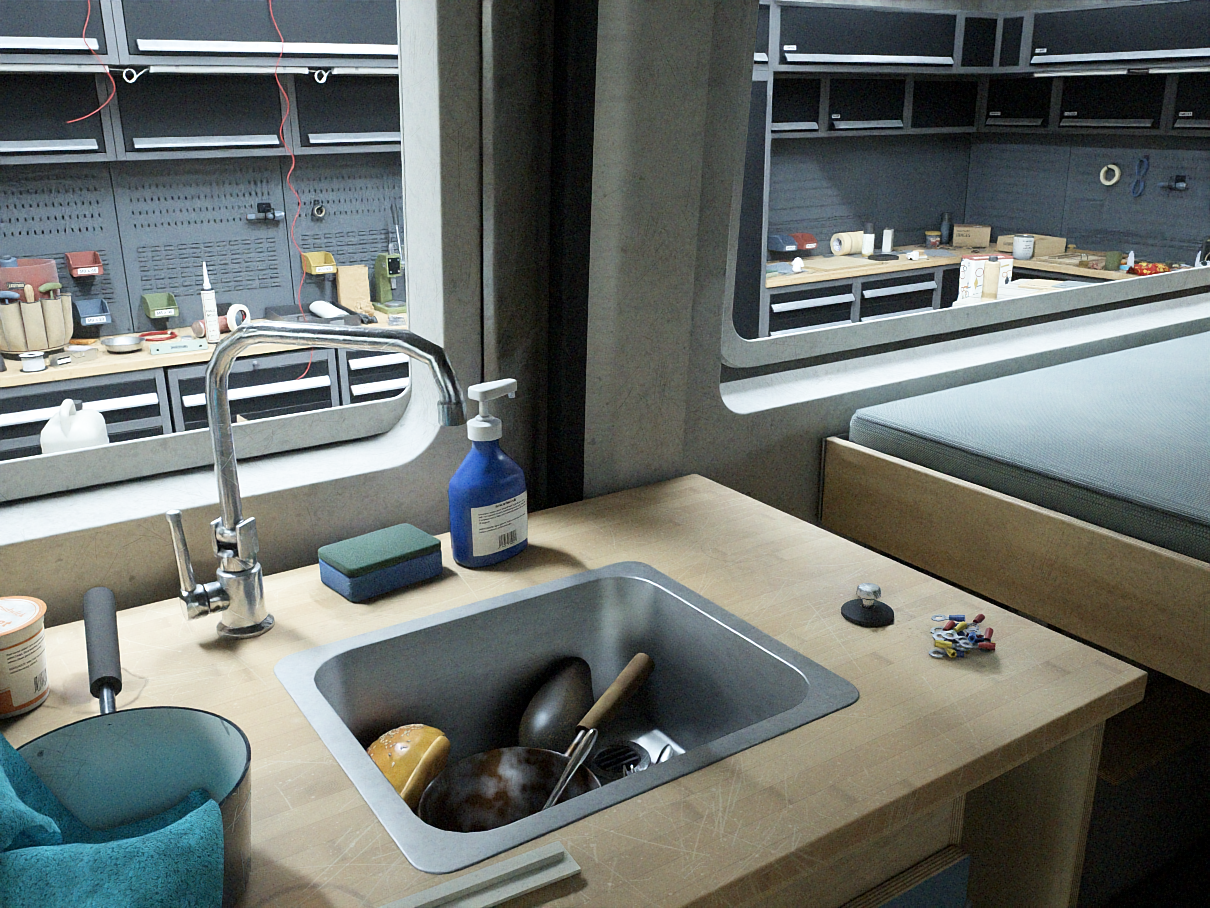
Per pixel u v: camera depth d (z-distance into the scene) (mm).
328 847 615
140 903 471
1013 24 5877
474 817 816
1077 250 6181
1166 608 1010
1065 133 6292
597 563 992
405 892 580
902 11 5542
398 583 941
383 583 931
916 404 1362
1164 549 1012
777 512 1111
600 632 969
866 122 6022
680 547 1026
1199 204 5721
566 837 622
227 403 818
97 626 678
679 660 928
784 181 6175
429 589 942
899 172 6561
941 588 934
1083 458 1151
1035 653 823
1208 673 987
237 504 841
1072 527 1080
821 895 677
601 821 635
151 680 797
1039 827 883
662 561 995
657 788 666
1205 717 1470
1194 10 5073
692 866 597
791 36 5187
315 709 753
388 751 786
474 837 620
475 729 916
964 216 6991
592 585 956
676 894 576
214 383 805
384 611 902
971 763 690
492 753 814
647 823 633
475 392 955
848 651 829
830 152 6208
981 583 1190
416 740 789
